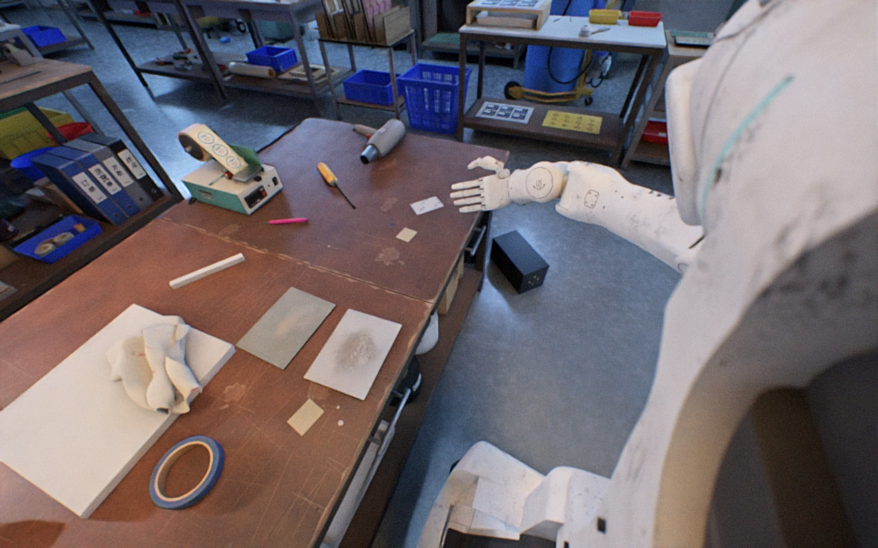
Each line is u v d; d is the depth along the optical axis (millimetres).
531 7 2086
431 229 907
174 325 662
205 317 729
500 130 2569
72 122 2633
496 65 4025
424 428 1274
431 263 822
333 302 749
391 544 1046
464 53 2281
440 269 808
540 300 1666
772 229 66
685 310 102
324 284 785
